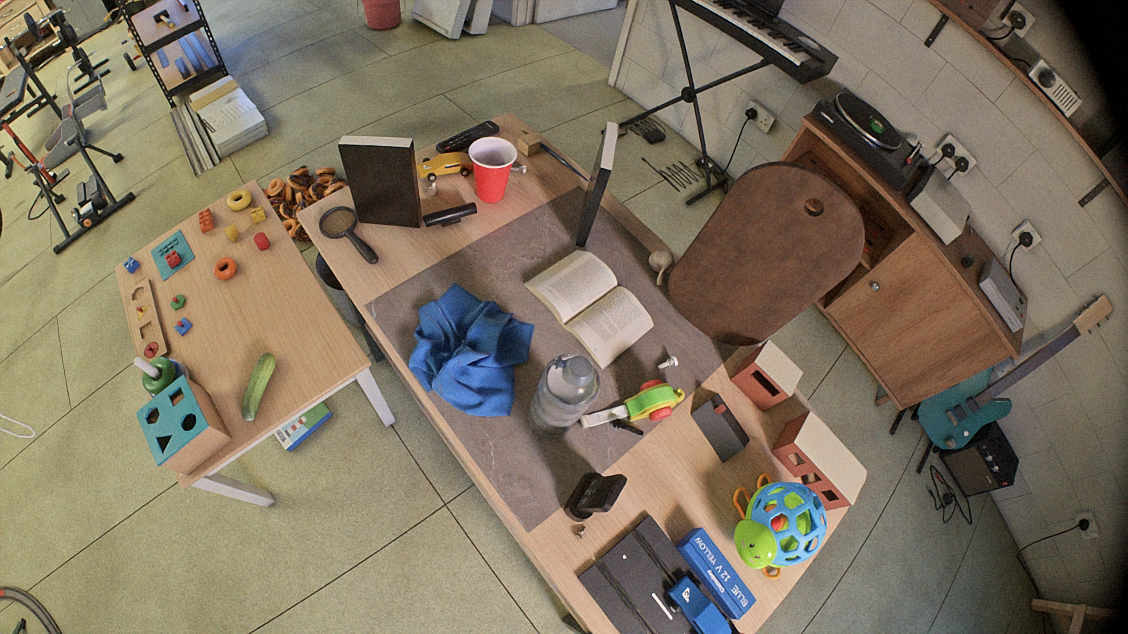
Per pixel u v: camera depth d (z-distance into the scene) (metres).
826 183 0.422
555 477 0.683
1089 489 0.768
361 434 1.466
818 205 1.368
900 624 1.126
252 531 1.328
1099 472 0.716
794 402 0.731
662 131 2.128
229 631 1.193
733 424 0.701
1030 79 0.522
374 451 1.443
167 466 0.828
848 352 1.599
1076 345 0.752
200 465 0.919
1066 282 0.732
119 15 3.152
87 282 1.741
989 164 0.858
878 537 1.276
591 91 2.259
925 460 1.369
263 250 1.159
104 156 2.143
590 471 0.686
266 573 1.275
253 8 2.902
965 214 0.923
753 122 1.678
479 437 0.708
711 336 0.776
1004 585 1.107
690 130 2.048
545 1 2.462
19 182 2.136
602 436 0.709
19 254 1.849
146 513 1.333
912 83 0.973
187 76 2.232
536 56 2.413
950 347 1.055
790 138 1.585
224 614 1.214
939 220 0.939
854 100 1.116
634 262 0.849
